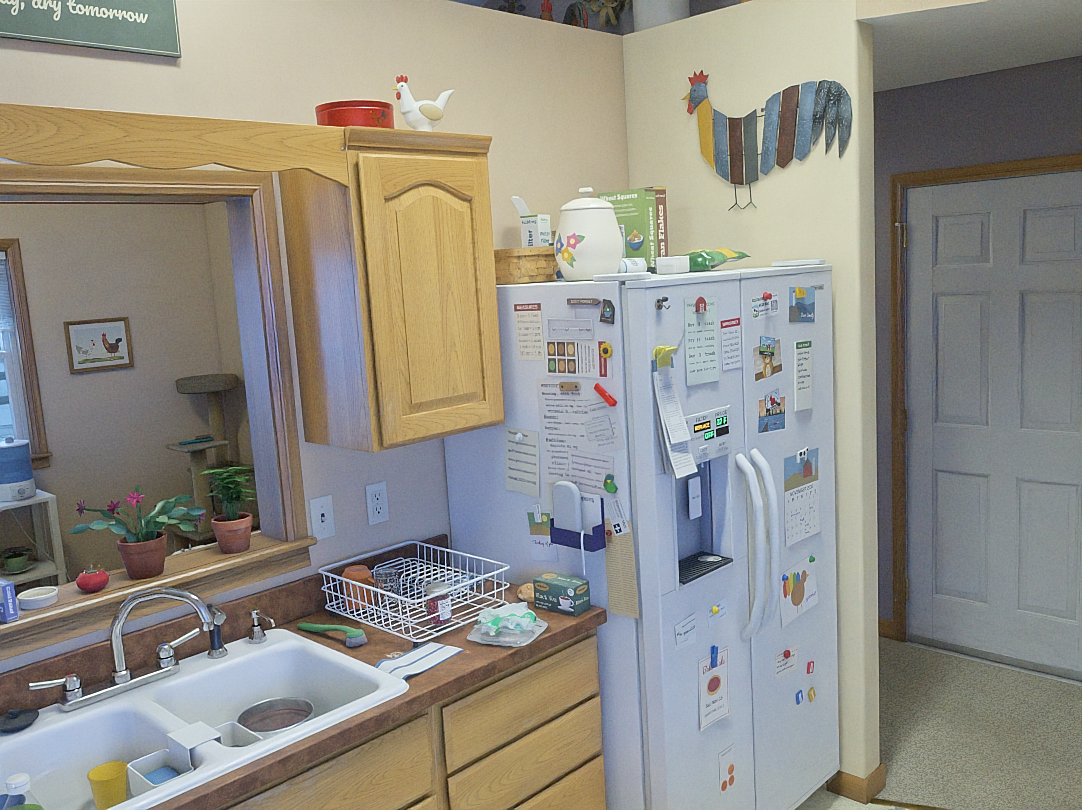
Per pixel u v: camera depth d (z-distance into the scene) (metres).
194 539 5.175
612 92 3.291
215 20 2.252
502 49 2.912
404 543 2.693
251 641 2.302
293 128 2.077
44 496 4.751
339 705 2.182
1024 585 3.921
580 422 2.421
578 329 2.380
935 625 4.208
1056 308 3.681
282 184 2.385
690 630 2.421
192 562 2.335
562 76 3.108
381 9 2.587
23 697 2.015
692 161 3.187
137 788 1.795
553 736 2.332
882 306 4.163
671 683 2.380
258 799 1.759
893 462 4.216
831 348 2.879
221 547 2.391
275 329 2.399
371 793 1.941
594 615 2.397
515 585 2.648
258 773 1.736
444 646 2.238
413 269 2.309
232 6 2.280
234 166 1.984
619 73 3.312
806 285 2.748
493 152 2.911
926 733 3.497
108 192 2.091
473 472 2.746
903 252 4.055
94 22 2.039
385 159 2.230
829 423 2.897
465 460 2.764
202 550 2.438
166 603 2.233
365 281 2.235
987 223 3.817
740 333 2.513
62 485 5.105
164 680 2.121
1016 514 3.899
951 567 4.121
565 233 2.518
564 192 3.147
